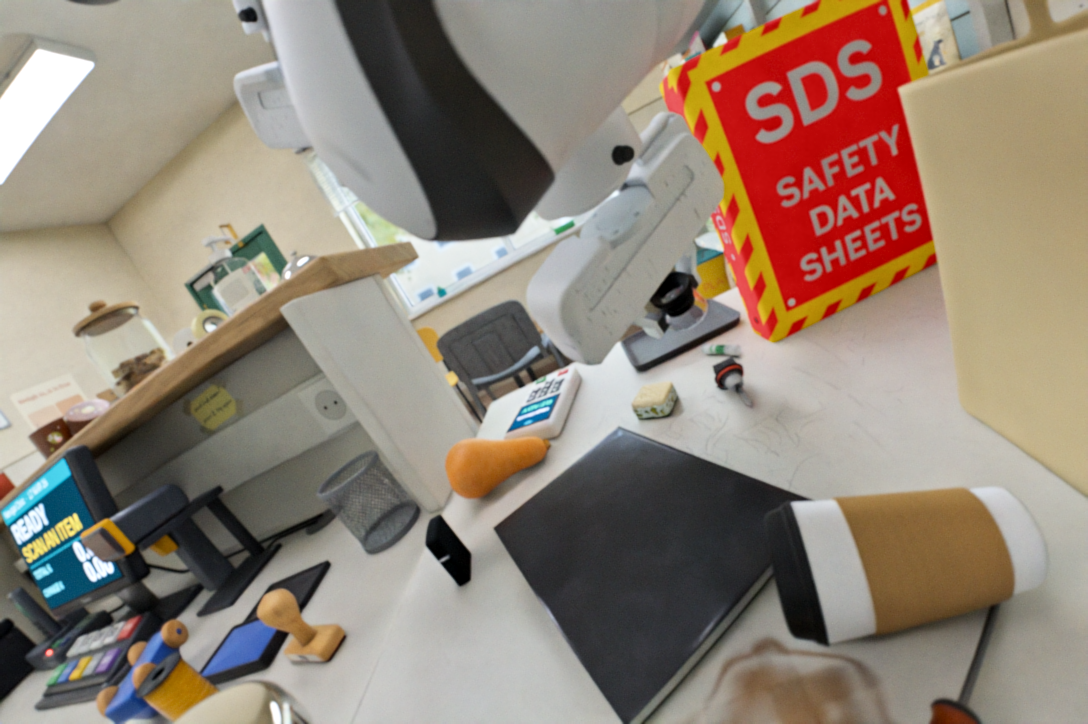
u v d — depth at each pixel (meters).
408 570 0.402
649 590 0.244
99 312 0.575
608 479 0.366
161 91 2.068
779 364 0.415
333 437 0.656
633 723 0.184
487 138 0.106
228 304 0.626
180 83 2.110
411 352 0.576
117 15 1.465
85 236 2.664
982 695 0.132
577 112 0.129
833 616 0.154
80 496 0.496
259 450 0.637
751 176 0.397
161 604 0.606
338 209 2.819
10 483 0.791
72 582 0.529
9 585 0.770
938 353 0.311
